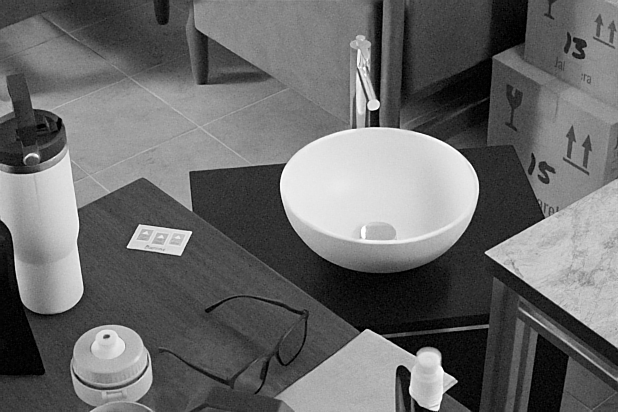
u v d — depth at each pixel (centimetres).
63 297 153.0
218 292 155.9
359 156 226.8
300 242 223.2
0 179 143.1
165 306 154.4
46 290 151.7
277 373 144.2
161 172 325.5
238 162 326.9
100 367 115.3
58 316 154.1
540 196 295.3
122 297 156.2
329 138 223.9
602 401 252.6
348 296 211.2
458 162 217.7
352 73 222.5
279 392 141.8
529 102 286.3
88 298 156.4
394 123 291.8
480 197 230.1
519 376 174.9
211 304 154.2
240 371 137.7
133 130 341.6
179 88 356.9
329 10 289.8
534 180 294.9
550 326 161.1
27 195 143.0
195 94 353.9
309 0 294.7
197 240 164.1
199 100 351.3
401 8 274.1
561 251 163.8
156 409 140.9
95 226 167.7
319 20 294.6
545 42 280.7
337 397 140.2
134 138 338.5
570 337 159.2
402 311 207.4
